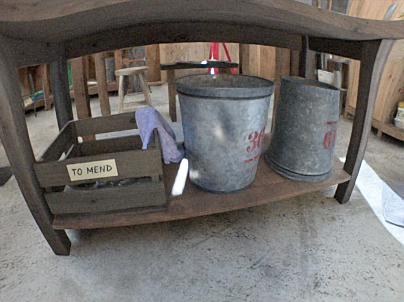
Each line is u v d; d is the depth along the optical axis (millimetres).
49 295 451
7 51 346
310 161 683
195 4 415
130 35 740
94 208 555
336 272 508
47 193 509
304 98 623
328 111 610
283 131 721
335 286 465
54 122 1960
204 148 614
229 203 635
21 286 464
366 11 1775
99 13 365
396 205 716
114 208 568
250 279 552
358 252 552
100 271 568
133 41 755
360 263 512
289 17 460
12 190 902
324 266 542
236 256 633
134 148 870
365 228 640
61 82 722
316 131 641
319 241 641
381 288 439
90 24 473
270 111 1963
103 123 795
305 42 852
